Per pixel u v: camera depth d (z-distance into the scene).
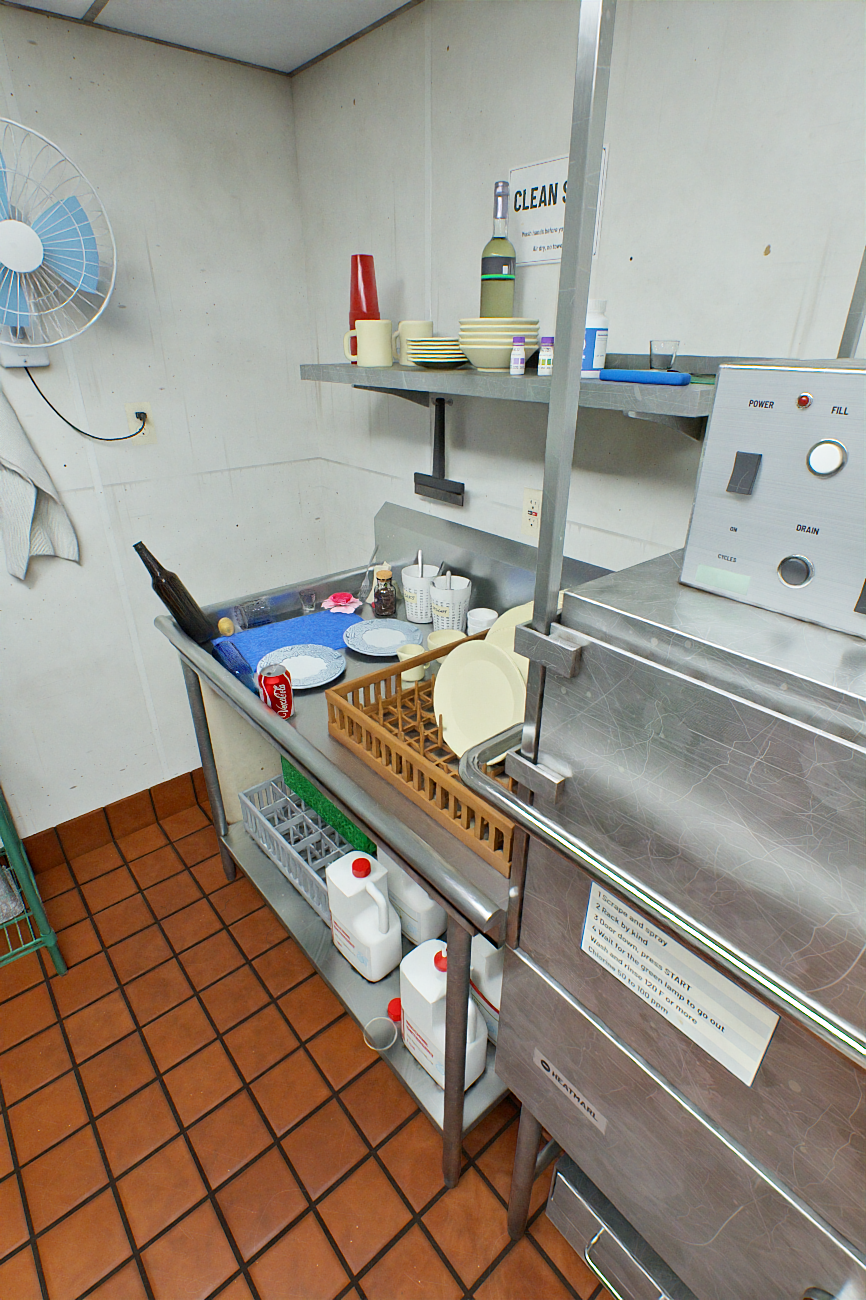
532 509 1.507
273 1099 1.442
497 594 1.623
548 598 0.593
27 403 1.600
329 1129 1.386
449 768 1.139
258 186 1.767
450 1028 1.035
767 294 0.998
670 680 0.518
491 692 1.124
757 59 0.915
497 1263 1.182
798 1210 0.572
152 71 1.523
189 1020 1.610
